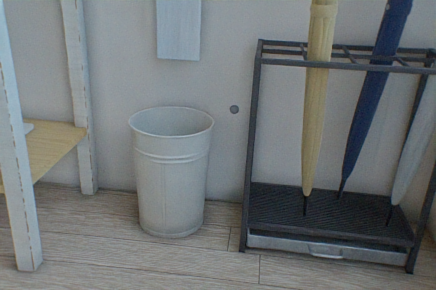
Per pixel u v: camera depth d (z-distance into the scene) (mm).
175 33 1068
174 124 1196
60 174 1342
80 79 1160
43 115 1265
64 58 1186
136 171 1094
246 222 1051
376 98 1013
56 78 1213
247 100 1168
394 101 1120
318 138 975
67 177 1343
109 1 1108
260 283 991
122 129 1252
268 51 981
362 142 1081
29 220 950
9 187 909
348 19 1053
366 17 1046
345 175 1139
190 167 1046
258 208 1127
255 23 1083
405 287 1007
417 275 1047
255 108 928
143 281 981
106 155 1294
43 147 1088
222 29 1099
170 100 1196
